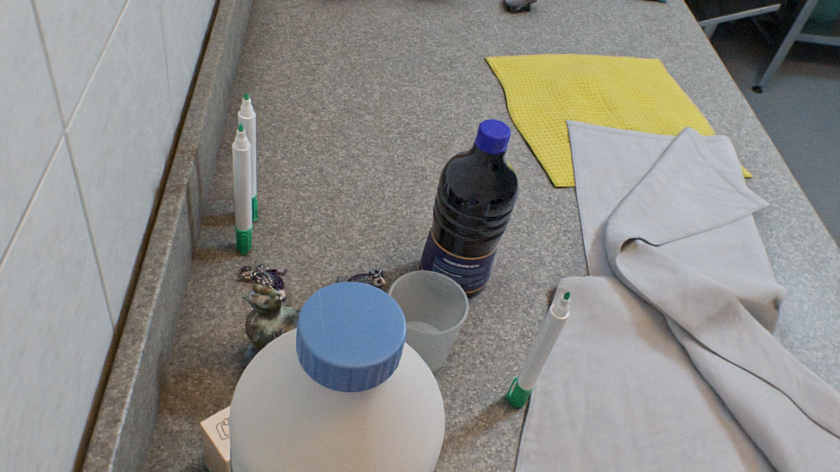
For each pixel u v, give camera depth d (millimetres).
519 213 698
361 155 721
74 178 355
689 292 605
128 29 430
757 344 600
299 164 696
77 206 362
